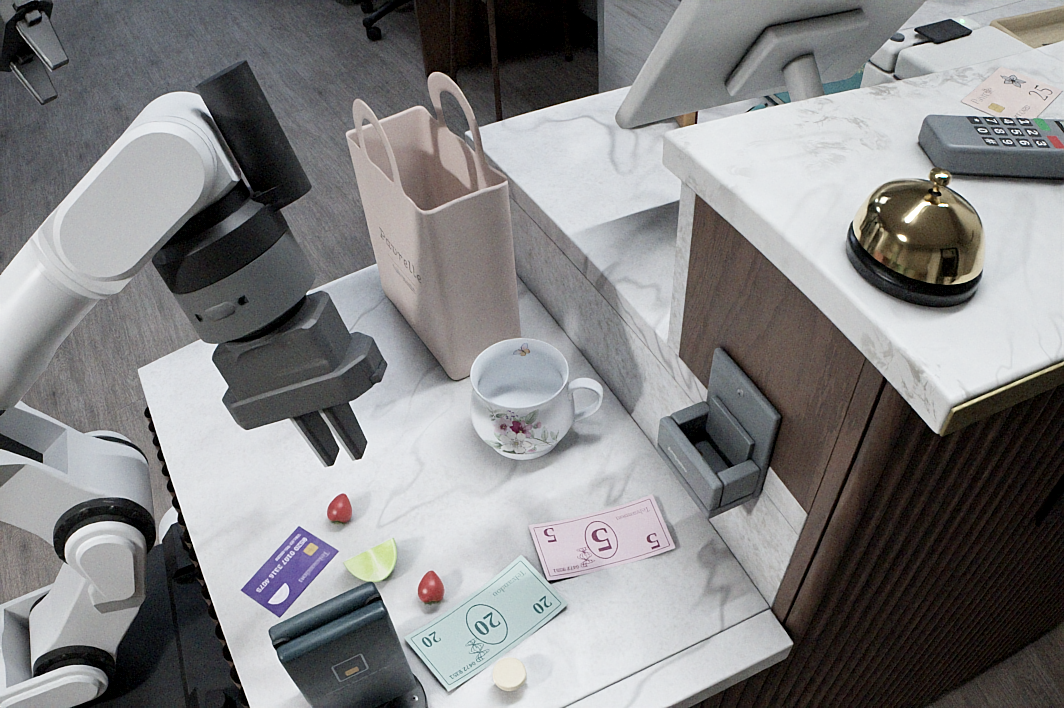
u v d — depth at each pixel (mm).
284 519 834
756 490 654
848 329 453
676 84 588
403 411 873
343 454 859
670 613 746
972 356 411
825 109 518
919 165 484
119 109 2722
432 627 765
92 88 2861
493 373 818
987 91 519
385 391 887
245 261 481
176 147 406
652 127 832
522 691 733
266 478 859
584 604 759
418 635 760
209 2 3094
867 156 491
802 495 603
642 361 753
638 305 713
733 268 541
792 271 474
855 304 436
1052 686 1437
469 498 818
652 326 702
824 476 563
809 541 624
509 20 2391
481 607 769
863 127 506
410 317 903
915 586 777
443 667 745
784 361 542
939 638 1015
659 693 718
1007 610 1094
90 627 1282
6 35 641
